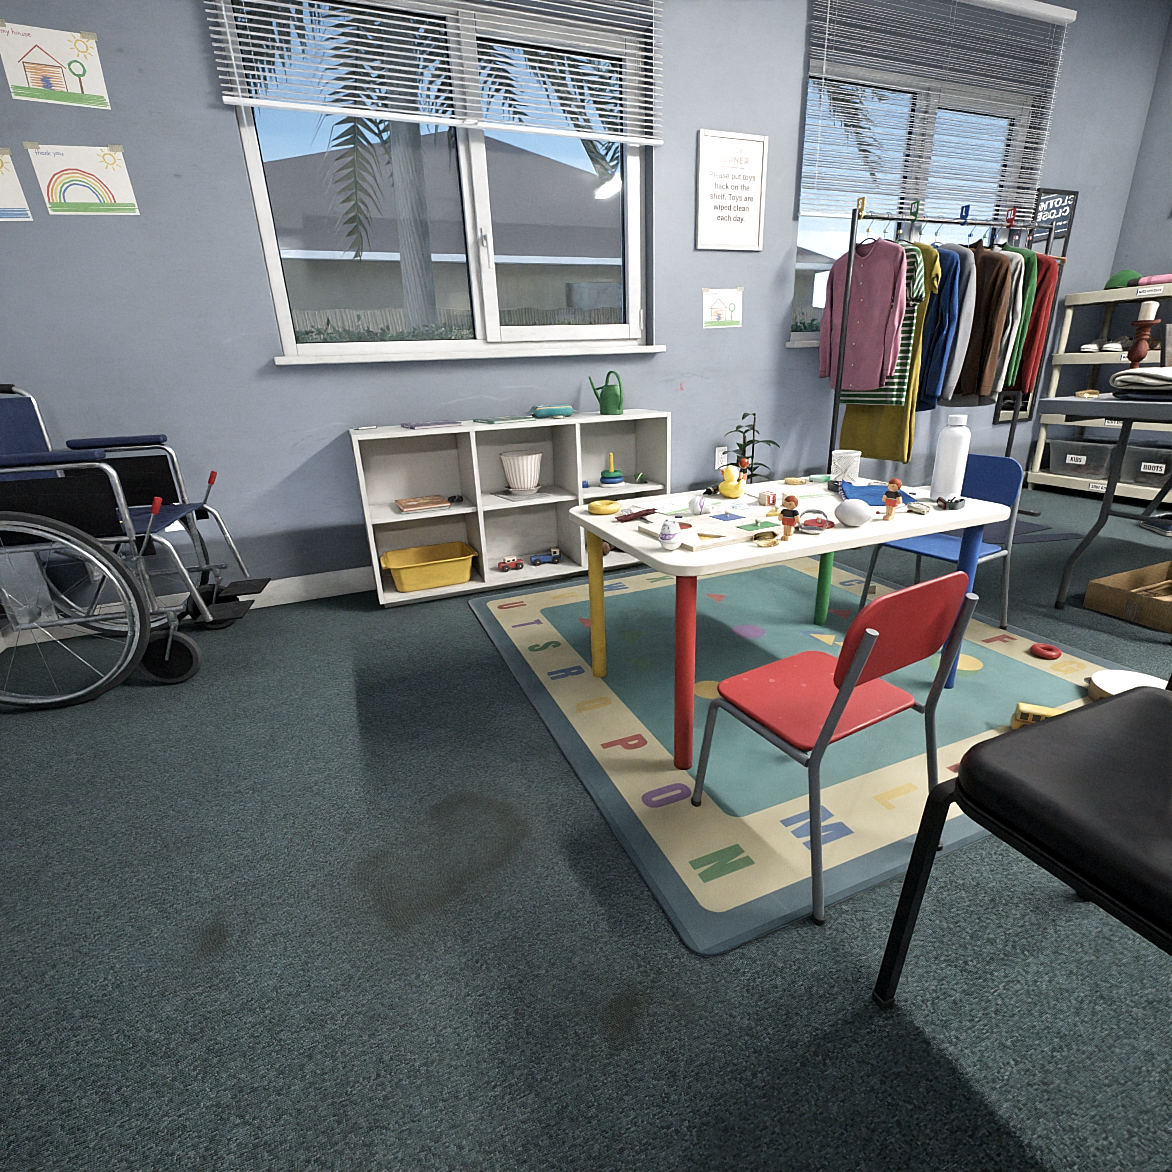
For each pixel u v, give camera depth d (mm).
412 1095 807
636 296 2821
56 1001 951
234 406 2314
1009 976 928
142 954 1023
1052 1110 763
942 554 1898
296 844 1250
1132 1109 761
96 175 1976
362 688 1863
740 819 1260
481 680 1882
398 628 2292
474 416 2661
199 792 1421
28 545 1711
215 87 2020
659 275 2781
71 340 2078
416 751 1542
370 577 2692
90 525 1736
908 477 3762
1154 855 557
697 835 1222
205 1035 892
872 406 3123
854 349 2909
